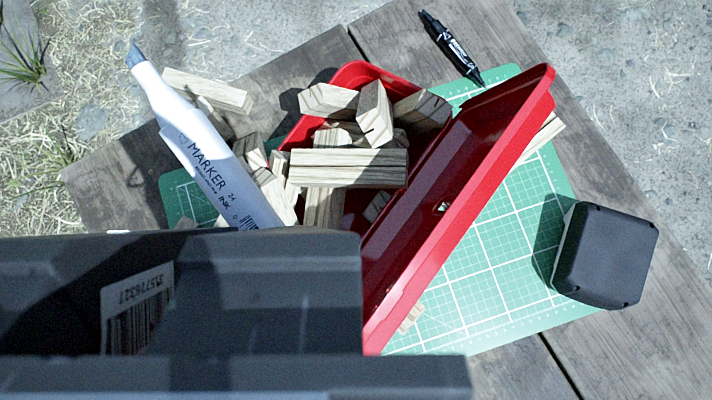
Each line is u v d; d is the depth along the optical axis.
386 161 0.332
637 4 1.386
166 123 0.135
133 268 0.076
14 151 1.325
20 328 0.051
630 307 0.446
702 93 1.333
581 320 0.444
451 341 0.440
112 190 0.472
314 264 0.055
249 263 0.055
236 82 0.492
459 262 0.453
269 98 0.488
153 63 1.369
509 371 0.436
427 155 0.350
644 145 1.307
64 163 1.243
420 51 0.496
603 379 0.434
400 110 0.374
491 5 0.505
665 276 0.450
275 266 0.055
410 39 0.499
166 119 0.134
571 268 0.406
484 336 0.440
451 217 0.216
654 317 0.444
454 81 0.487
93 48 1.380
